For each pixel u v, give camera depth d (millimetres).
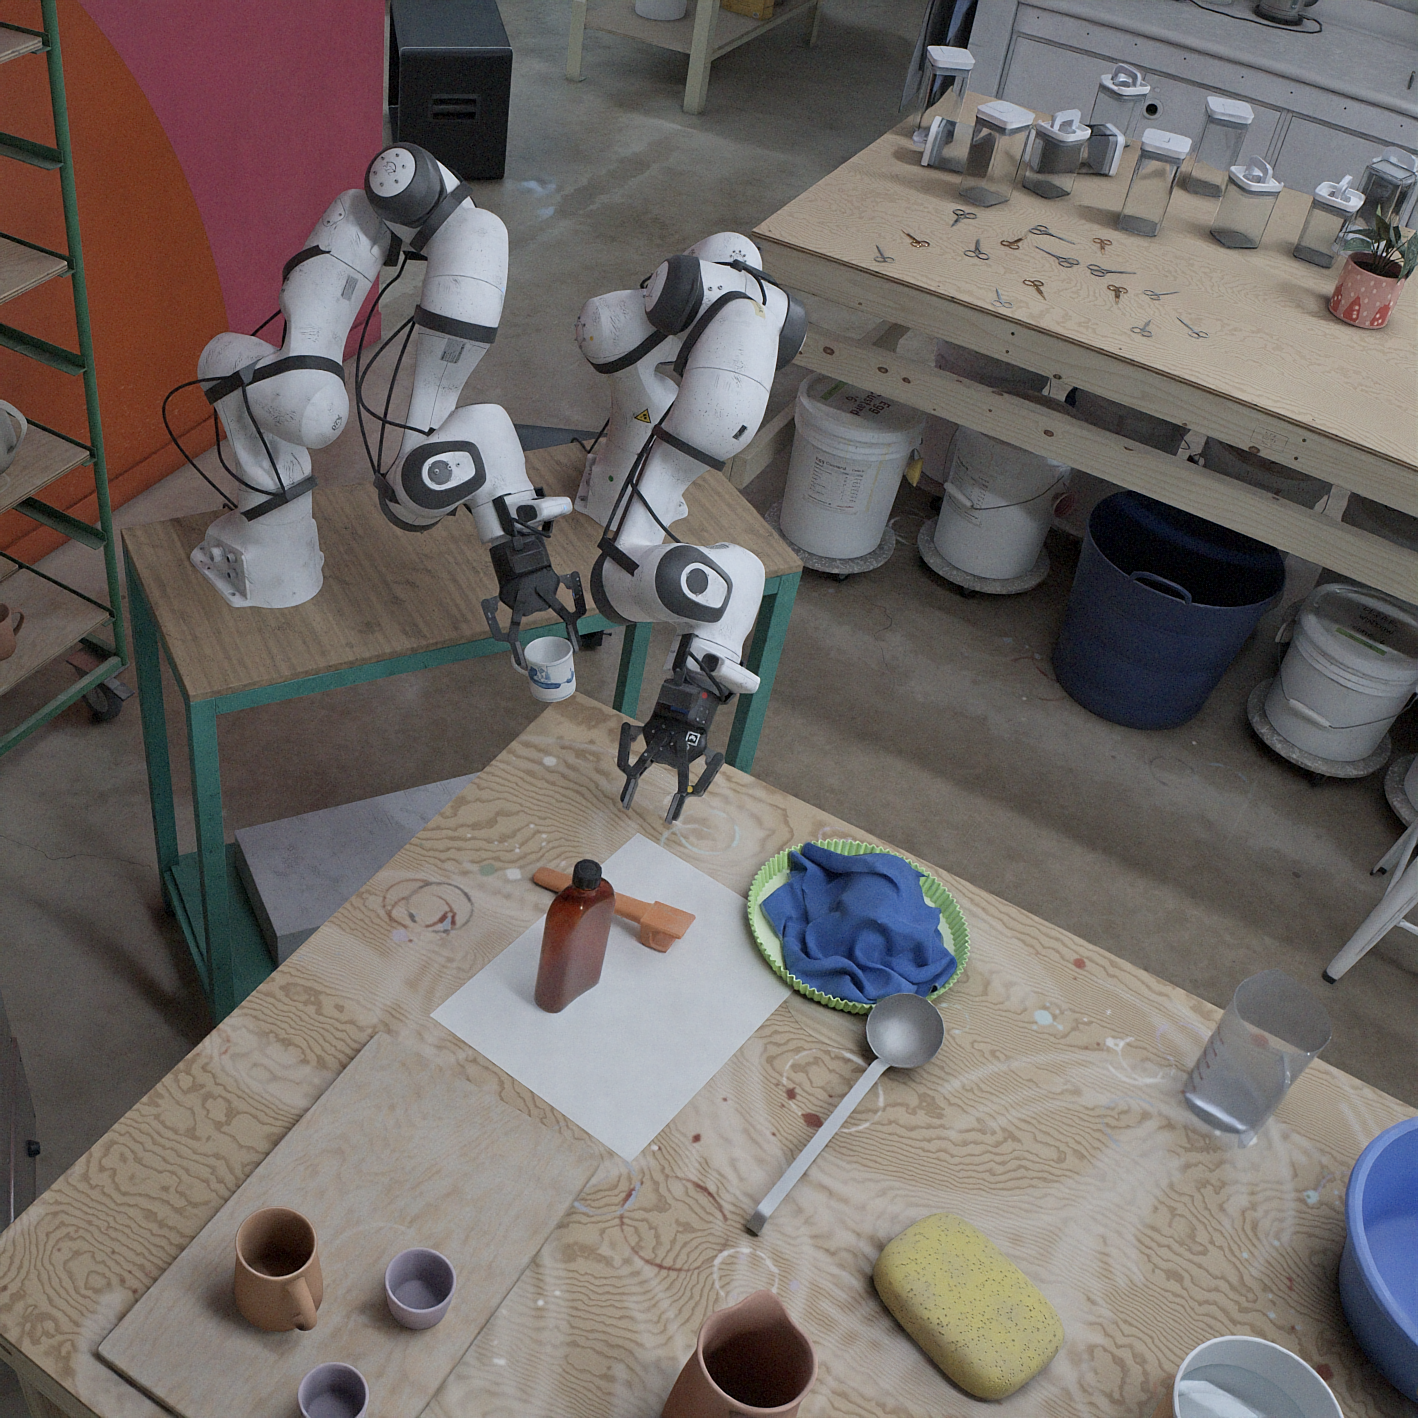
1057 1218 1646
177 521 2545
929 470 4111
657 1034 1829
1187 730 3544
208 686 2256
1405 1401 1480
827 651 3747
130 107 3555
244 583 2365
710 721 1935
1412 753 3486
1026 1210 1654
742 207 5511
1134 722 3531
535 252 5245
